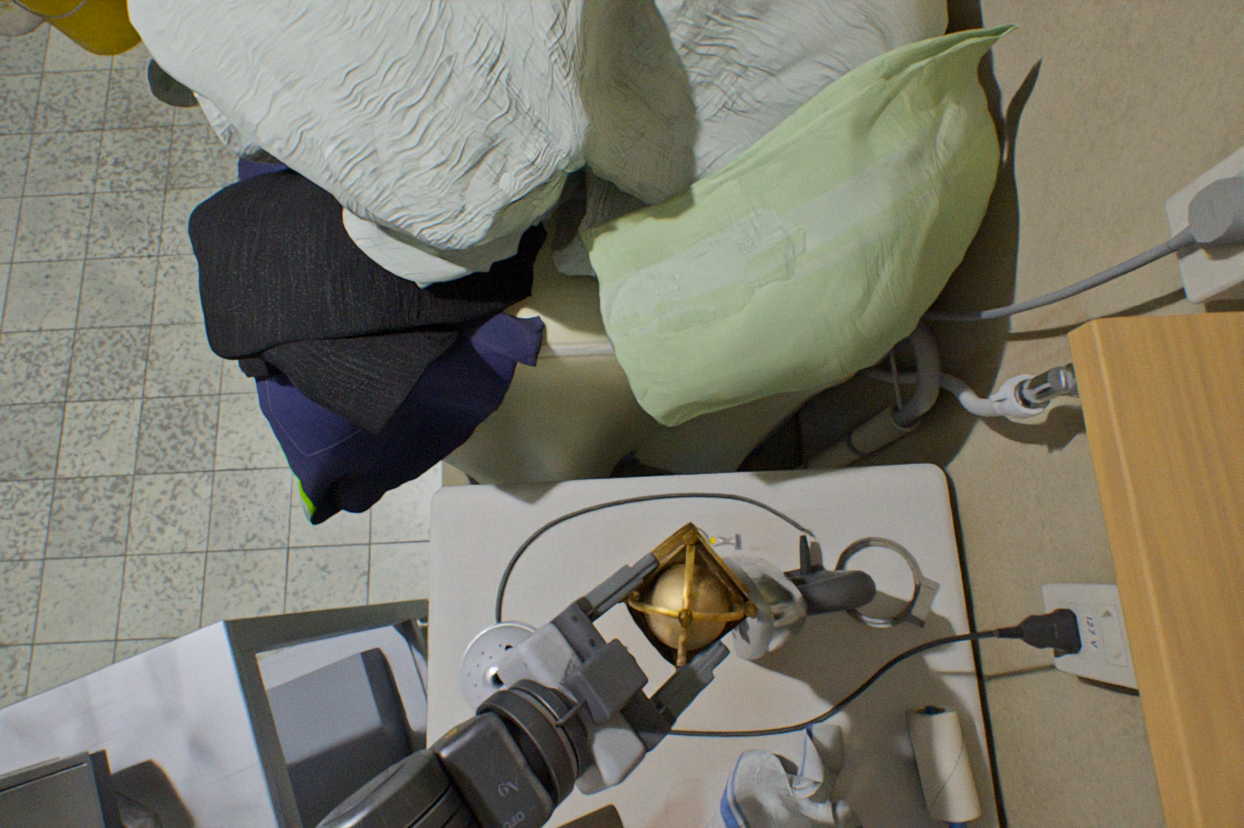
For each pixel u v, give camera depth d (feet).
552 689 1.297
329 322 2.201
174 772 2.492
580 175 2.402
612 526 2.749
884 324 2.016
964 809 2.345
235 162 6.273
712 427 3.612
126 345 5.902
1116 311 1.862
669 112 2.009
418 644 4.650
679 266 2.099
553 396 2.875
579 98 1.707
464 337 2.401
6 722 2.541
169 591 5.437
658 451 4.474
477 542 2.746
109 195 6.224
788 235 1.931
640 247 2.129
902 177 1.849
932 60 1.897
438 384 2.555
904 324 2.055
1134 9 1.749
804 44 1.833
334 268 2.201
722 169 2.009
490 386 2.537
